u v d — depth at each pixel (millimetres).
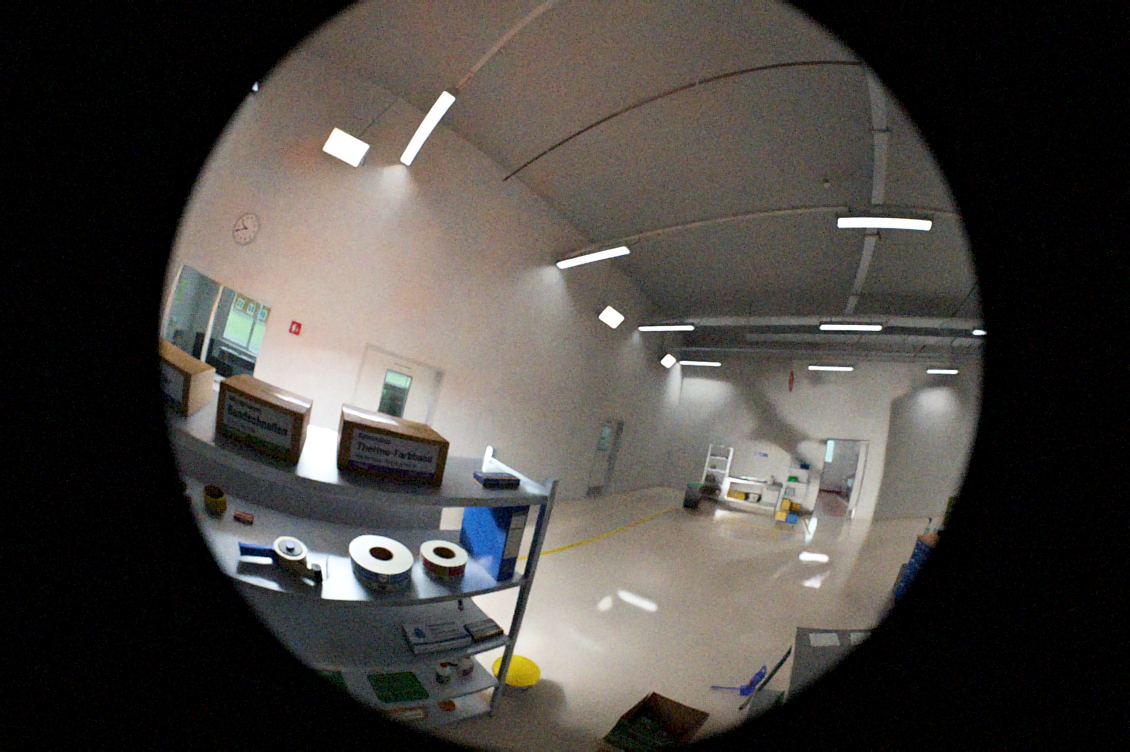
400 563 548
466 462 996
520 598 769
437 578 612
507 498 742
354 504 830
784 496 6046
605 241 4503
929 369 3342
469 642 602
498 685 610
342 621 416
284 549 317
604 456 6771
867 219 1708
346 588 380
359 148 2148
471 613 812
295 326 2140
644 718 516
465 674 592
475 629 687
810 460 6116
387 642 442
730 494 7266
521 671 865
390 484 538
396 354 3133
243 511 328
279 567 274
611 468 6816
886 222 1536
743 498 6752
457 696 446
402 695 320
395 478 579
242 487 437
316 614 362
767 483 6442
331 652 243
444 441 690
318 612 378
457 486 705
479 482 787
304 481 351
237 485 419
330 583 359
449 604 823
